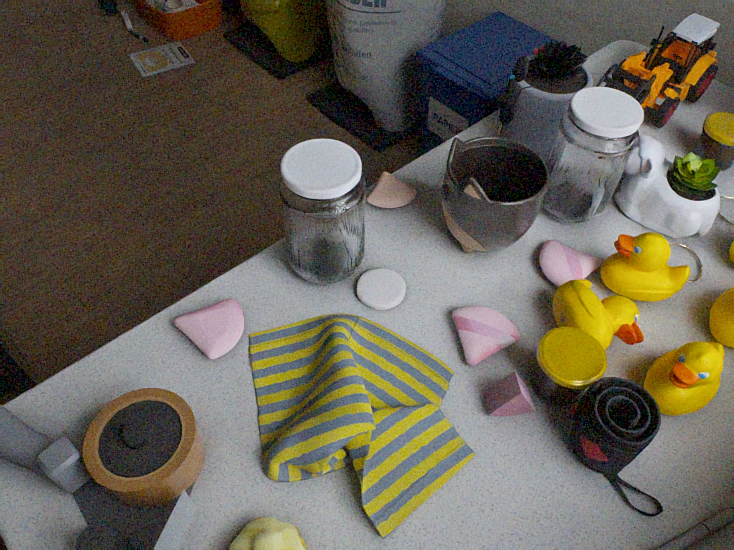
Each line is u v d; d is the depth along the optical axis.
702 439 0.600
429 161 0.857
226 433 0.593
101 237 1.734
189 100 2.157
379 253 0.745
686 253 0.757
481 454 0.585
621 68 0.839
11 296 1.595
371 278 0.707
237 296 0.698
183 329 0.650
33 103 2.124
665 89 0.930
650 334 0.679
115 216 1.788
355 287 0.711
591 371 0.575
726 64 1.432
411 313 0.689
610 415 0.572
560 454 0.587
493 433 0.599
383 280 0.705
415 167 0.848
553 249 0.730
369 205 0.798
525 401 0.587
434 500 0.556
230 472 0.568
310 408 0.579
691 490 0.568
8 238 1.723
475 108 1.587
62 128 2.040
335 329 0.640
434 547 0.530
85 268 1.660
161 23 2.354
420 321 0.682
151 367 0.637
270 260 0.734
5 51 2.327
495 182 0.756
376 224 0.776
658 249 0.647
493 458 0.583
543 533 0.540
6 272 1.645
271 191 1.871
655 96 0.884
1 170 1.902
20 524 0.534
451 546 0.531
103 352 0.647
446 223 0.780
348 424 0.546
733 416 0.617
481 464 0.579
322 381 0.601
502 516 0.549
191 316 0.655
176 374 0.632
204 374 0.633
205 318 0.653
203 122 2.079
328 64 2.323
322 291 0.706
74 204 1.815
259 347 0.653
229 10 2.529
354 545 0.530
